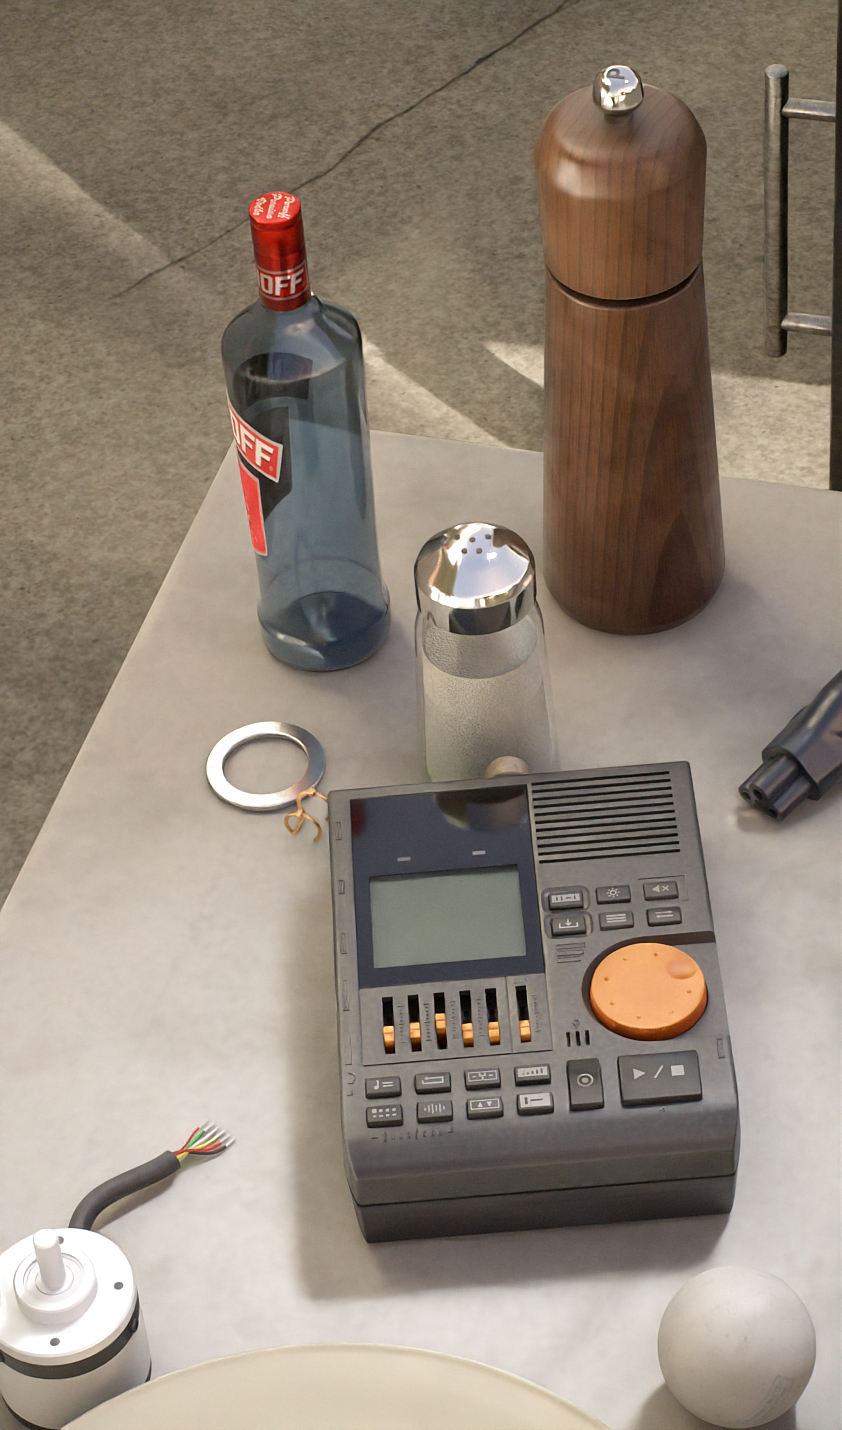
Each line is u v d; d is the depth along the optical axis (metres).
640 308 0.960
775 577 1.054
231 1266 0.881
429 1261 0.878
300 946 0.958
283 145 2.432
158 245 2.357
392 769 1.006
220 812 0.998
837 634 1.034
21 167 2.435
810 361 2.219
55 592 2.109
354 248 2.340
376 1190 0.863
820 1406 0.839
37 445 2.211
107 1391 0.837
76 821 0.999
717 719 1.011
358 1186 0.862
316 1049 0.931
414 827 0.938
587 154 0.933
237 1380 0.834
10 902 0.979
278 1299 0.872
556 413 0.998
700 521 1.019
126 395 2.242
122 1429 0.827
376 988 0.897
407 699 1.026
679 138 0.936
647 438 0.989
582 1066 0.871
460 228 2.348
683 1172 0.864
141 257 2.349
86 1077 0.929
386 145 2.424
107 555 2.130
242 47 2.525
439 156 2.410
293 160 2.418
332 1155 0.904
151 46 2.534
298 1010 0.941
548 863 0.925
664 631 1.040
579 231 0.945
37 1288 0.832
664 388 0.980
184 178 2.412
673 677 1.025
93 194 2.405
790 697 1.016
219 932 0.964
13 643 2.078
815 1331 0.854
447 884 0.924
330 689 1.032
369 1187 0.863
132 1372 0.842
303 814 0.980
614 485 1.000
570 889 0.918
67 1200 0.900
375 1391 0.831
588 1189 0.867
